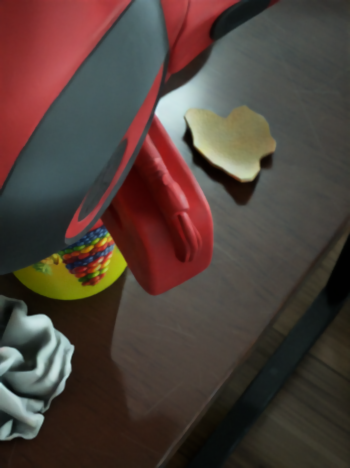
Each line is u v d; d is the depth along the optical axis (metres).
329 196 0.774
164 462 0.736
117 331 0.757
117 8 0.400
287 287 0.758
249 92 0.800
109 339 0.755
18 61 0.382
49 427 0.741
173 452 0.744
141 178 0.556
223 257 0.767
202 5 0.505
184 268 0.590
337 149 0.784
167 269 0.581
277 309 0.755
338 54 0.804
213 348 0.749
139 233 0.555
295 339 1.494
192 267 0.595
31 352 0.754
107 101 0.397
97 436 0.737
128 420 0.739
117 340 0.755
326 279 1.548
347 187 0.775
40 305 0.765
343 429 1.488
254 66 0.806
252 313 0.754
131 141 0.435
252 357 1.524
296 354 1.488
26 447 0.738
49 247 0.421
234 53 0.810
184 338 0.752
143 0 0.407
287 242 0.767
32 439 0.740
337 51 0.805
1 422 0.738
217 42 0.813
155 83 0.429
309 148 0.785
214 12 0.507
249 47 0.810
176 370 0.747
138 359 0.750
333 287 1.499
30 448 0.738
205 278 0.763
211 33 0.524
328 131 0.788
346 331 1.526
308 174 0.780
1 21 0.380
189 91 0.803
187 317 0.756
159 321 0.757
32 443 0.739
